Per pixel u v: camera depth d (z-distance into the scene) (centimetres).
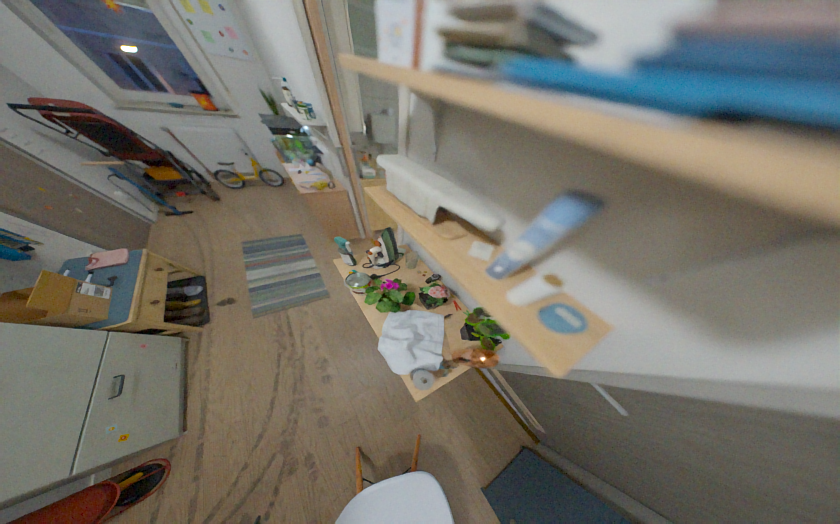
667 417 48.8
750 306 22.1
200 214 209.4
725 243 21.3
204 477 88.2
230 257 176.0
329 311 154.4
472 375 137.5
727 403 38.1
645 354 34.0
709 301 24.5
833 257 17.1
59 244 113.7
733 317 23.5
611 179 26.3
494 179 41.3
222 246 183.4
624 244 28.7
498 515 81.1
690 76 10.9
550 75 15.1
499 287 38.4
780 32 9.0
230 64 183.8
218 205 224.8
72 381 71.9
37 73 149.6
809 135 15.5
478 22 20.1
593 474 84.9
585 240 32.7
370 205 185.4
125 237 156.9
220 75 186.9
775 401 23.6
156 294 114.5
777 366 22.7
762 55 9.0
